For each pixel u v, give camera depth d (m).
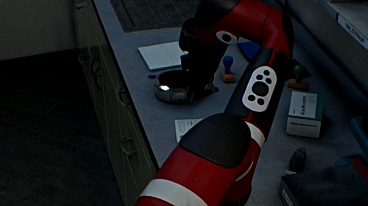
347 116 1.727
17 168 2.968
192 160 0.926
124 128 2.180
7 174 2.932
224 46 1.380
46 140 3.145
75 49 3.740
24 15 3.510
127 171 2.308
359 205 1.354
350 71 1.802
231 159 0.942
